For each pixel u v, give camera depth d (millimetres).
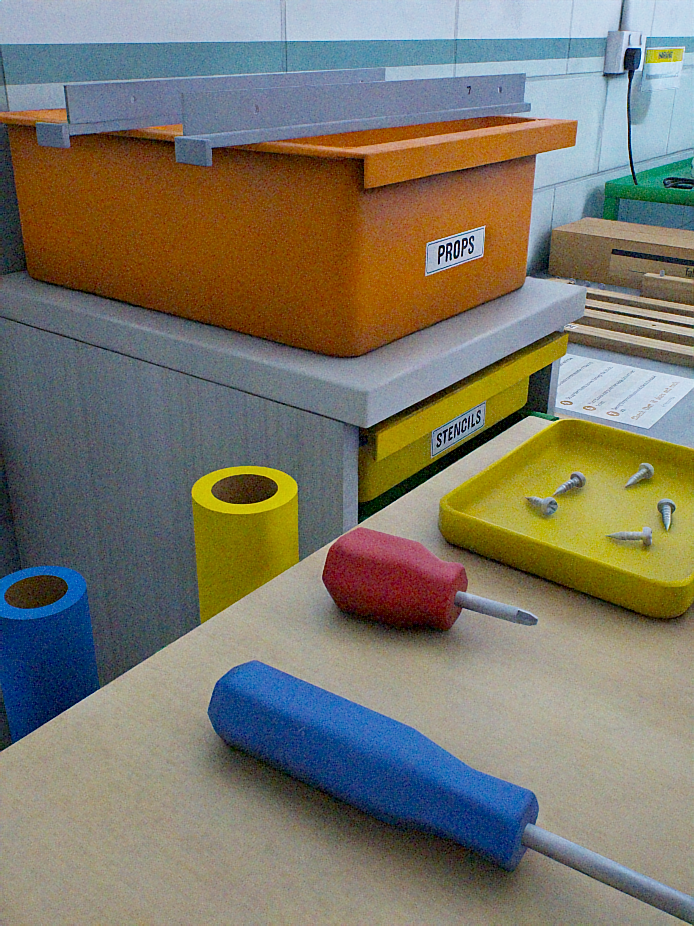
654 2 1963
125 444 822
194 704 305
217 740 290
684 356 1334
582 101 1818
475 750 287
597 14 1771
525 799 239
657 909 235
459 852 251
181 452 776
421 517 422
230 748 287
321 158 628
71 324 812
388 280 687
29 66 878
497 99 858
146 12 966
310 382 657
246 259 702
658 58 2055
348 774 254
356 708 266
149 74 989
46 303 825
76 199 804
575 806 266
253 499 549
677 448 453
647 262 1700
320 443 671
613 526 410
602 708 305
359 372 658
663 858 250
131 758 283
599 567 354
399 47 1316
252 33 1089
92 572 931
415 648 333
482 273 797
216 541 509
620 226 1823
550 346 859
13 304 858
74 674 575
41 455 917
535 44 1616
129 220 770
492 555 385
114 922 231
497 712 303
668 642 338
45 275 870
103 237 799
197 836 256
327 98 690
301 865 247
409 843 254
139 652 926
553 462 470
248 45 1089
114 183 766
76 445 871
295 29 1144
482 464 474
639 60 1844
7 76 863
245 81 806
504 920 232
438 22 1374
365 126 717
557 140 790
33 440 917
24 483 956
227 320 737
